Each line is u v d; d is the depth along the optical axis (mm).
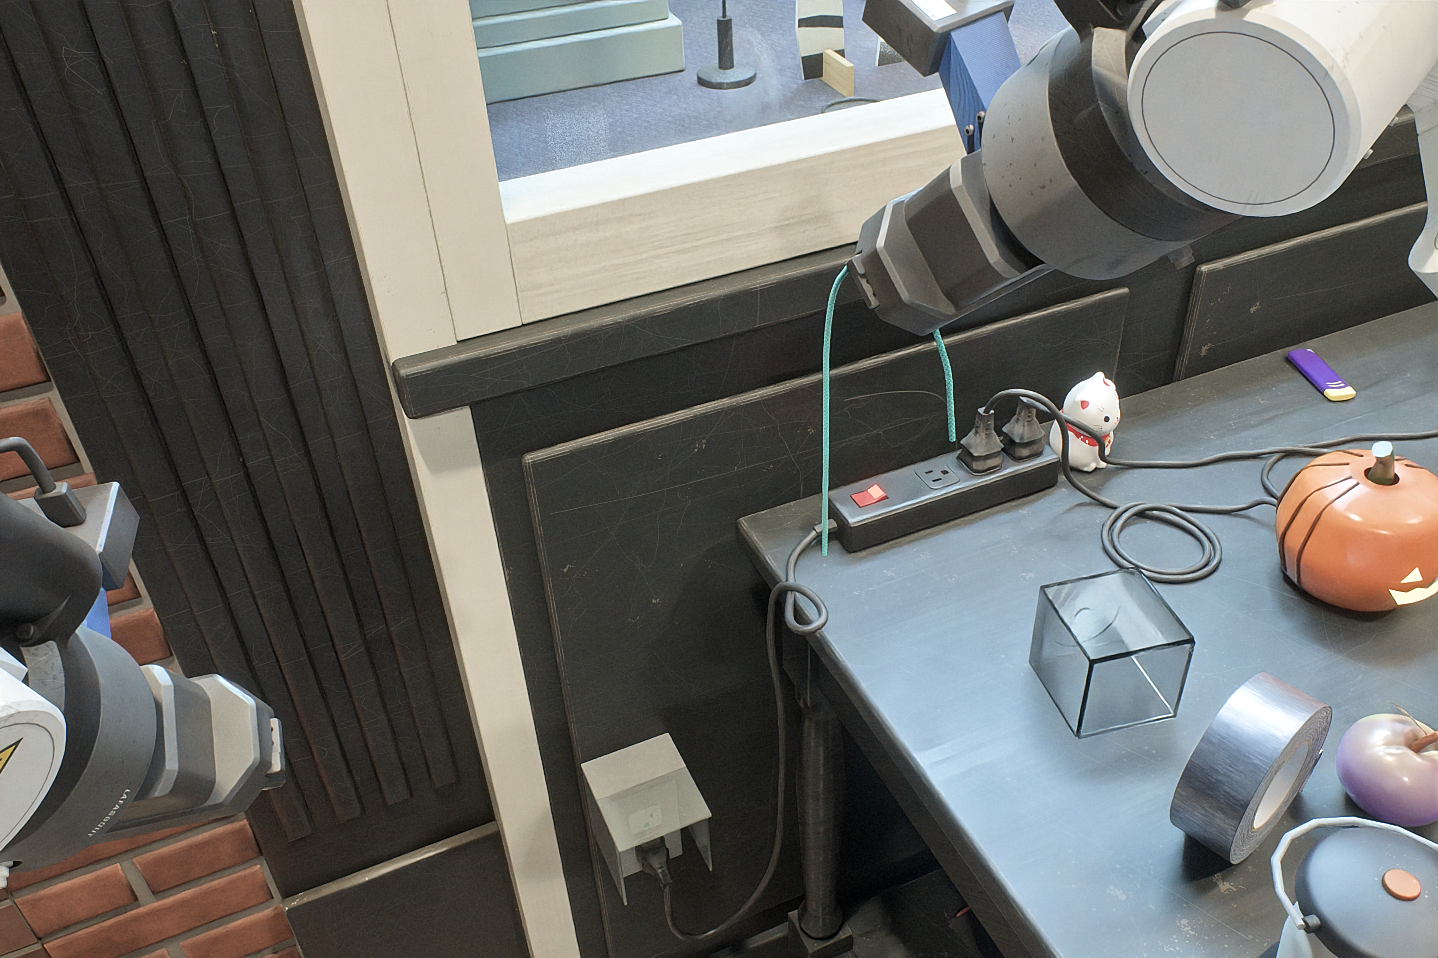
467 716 1202
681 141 1114
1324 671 904
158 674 470
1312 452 1105
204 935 1225
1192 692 893
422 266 863
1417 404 1165
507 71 1196
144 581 980
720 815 1336
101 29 760
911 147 976
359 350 944
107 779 417
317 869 1233
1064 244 442
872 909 1441
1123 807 816
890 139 963
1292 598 966
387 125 801
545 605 1083
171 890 1178
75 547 392
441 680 1163
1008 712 885
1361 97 312
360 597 1072
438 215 848
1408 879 593
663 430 1014
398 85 790
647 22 1231
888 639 949
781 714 1096
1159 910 755
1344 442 1120
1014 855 790
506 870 1324
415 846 1273
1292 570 953
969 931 1410
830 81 1205
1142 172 394
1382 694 884
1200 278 1180
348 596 1056
